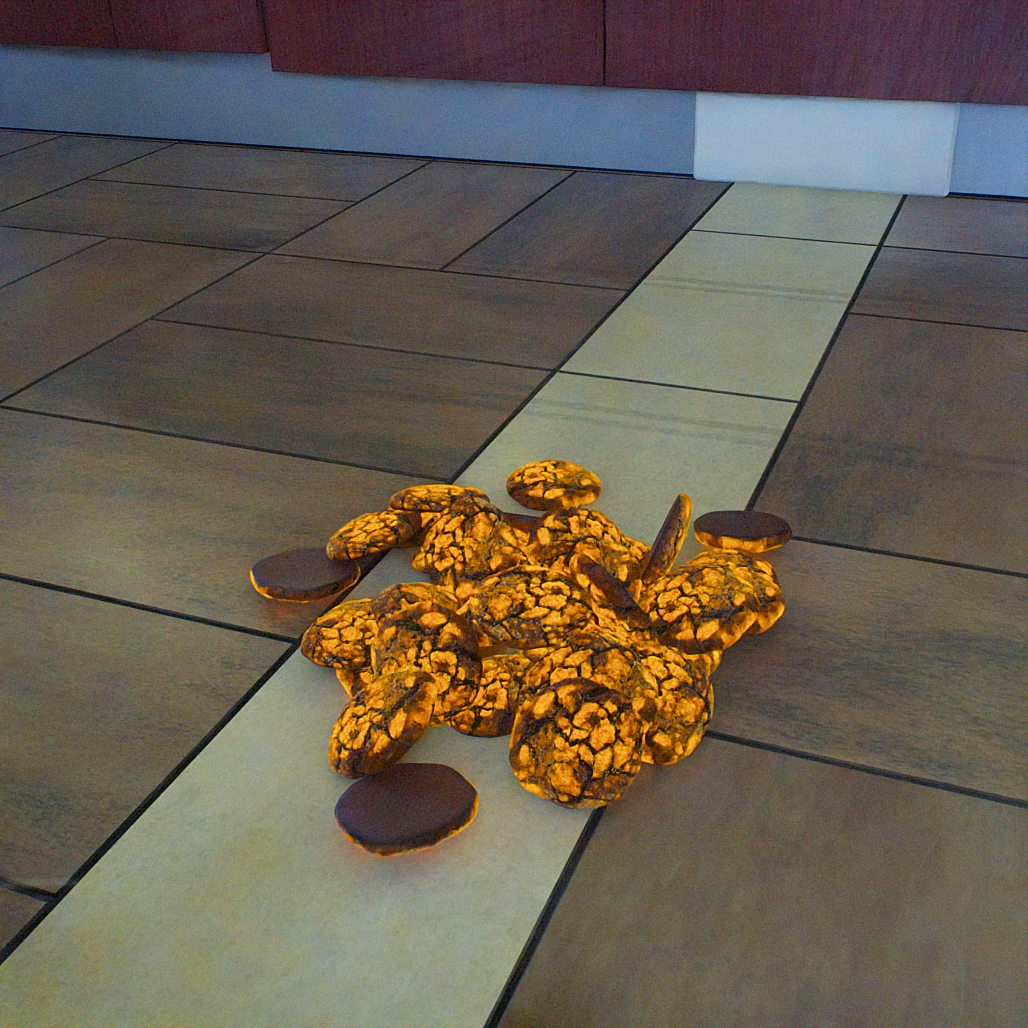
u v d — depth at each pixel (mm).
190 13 2475
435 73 2361
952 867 816
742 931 776
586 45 2230
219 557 1187
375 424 1432
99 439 1421
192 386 1545
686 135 2288
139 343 1677
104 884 827
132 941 784
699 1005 729
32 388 1555
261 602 1117
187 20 2485
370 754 883
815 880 810
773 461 1326
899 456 1322
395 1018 728
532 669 928
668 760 907
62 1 2573
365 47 2390
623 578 1038
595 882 815
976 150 2115
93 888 824
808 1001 729
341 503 1272
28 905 813
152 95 2679
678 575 1038
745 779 896
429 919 792
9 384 1569
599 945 770
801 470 1302
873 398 1451
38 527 1248
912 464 1306
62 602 1127
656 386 1500
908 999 728
